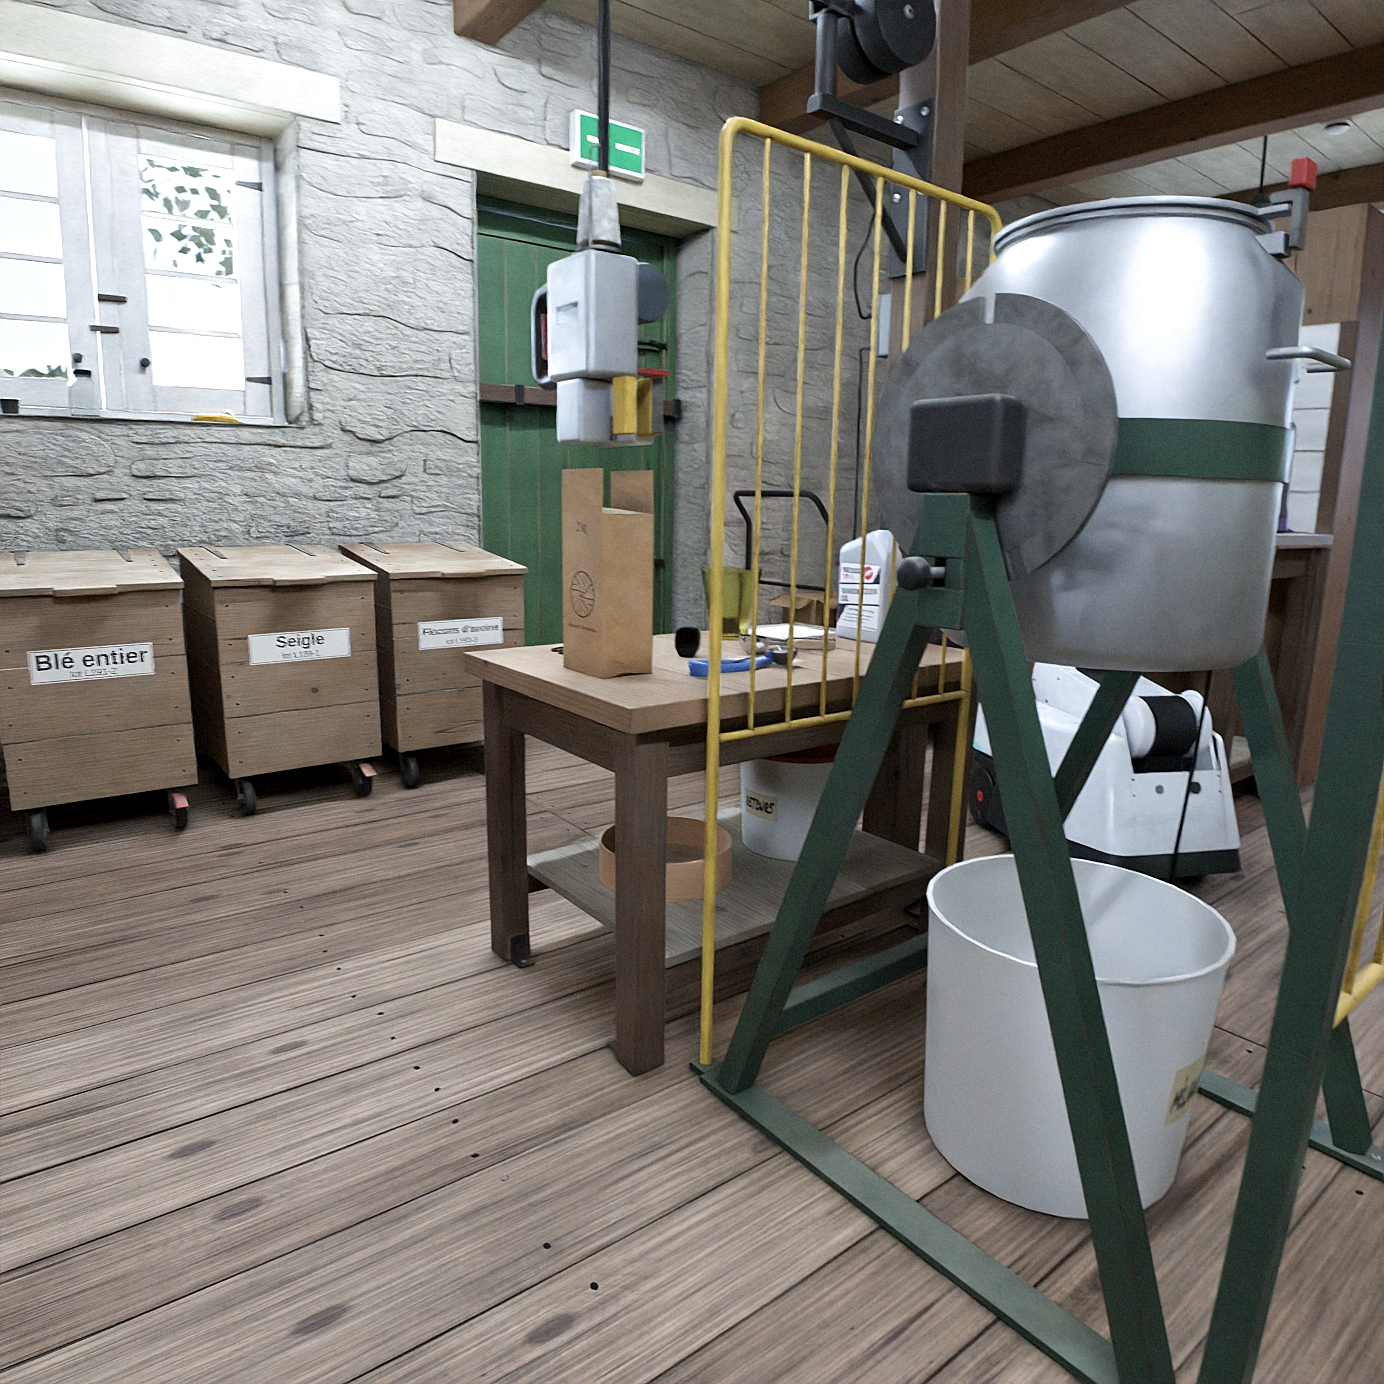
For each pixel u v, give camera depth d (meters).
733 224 4.007
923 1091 1.441
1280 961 1.862
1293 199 0.945
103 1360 0.935
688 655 1.737
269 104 2.833
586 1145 1.308
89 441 2.710
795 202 4.209
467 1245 1.119
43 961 1.769
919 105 1.817
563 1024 1.618
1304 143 4.319
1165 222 0.957
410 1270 1.078
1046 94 3.954
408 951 1.864
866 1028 1.619
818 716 1.512
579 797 2.865
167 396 3.041
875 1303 1.044
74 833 2.455
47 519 2.686
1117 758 2.161
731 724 1.480
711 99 3.839
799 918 1.237
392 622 2.760
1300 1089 0.686
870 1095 1.433
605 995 1.718
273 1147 1.281
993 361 0.962
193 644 2.772
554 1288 1.057
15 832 2.447
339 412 3.154
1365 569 0.617
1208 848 2.165
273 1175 1.231
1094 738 1.525
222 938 1.894
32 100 2.659
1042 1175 1.167
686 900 1.686
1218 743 2.201
